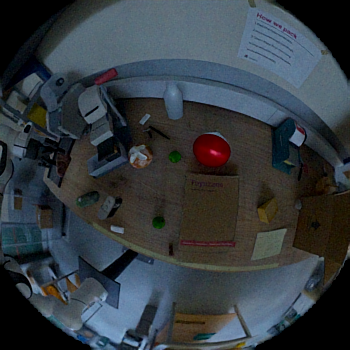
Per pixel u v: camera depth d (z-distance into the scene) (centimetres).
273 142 37.0
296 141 25.5
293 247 23.3
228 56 22.7
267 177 34.5
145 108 48.4
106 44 21.7
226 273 90.7
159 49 26.2
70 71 31.5
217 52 22.7
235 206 31.4
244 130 40.4
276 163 34.6
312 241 13.6
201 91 37.2
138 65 34.6
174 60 30.6
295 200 29.6
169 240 33.2
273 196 32.2
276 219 29.6
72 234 121.6
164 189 37.9
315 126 23.5
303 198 26.9
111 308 75.4
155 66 34.8
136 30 17.5
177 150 41.0
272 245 26.6
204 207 32.5
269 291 60.4
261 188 33.8
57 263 103.0
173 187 37.7
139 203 37.5
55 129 39.7
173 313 60.8
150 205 37.0
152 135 43.8
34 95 24.6
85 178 42.6
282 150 31.0
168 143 42.1
